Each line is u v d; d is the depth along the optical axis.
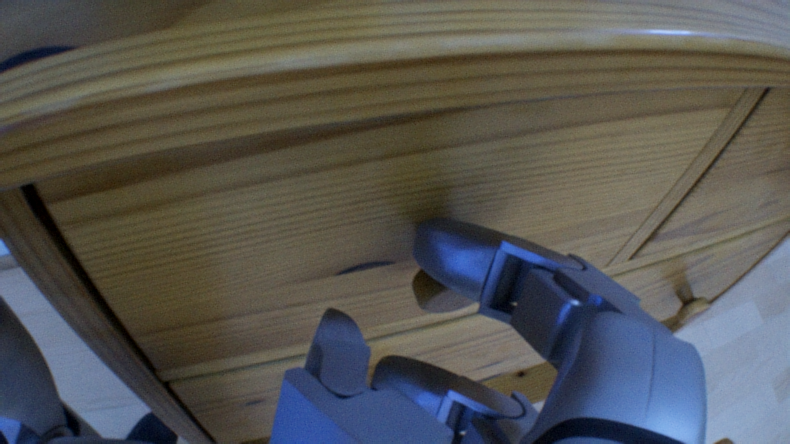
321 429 0.115
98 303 0.199
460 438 0.203
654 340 0.121
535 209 0.242
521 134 0.190
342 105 0.120
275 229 0.194
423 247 0.193
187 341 0.250
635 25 0.132
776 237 0.473
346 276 0.241
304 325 0.274
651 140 0.222
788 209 0.404
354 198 0.193
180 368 0.281
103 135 0.104
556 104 0.181
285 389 0.122
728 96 0.210
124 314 0.211
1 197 0.130
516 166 0.207
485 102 0.134
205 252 0.192
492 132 0.184
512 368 0.513
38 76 0.096
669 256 0.383
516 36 0.121
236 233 0.188
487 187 0.214
